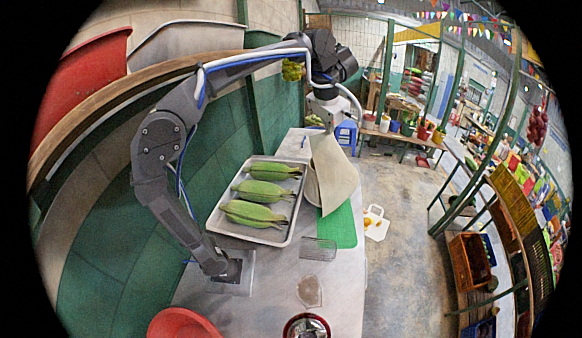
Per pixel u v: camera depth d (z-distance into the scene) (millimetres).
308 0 1549
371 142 2475
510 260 426
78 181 113
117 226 228
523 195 316
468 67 2507
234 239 495
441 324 695
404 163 2185
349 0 2517
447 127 3674
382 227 1441
